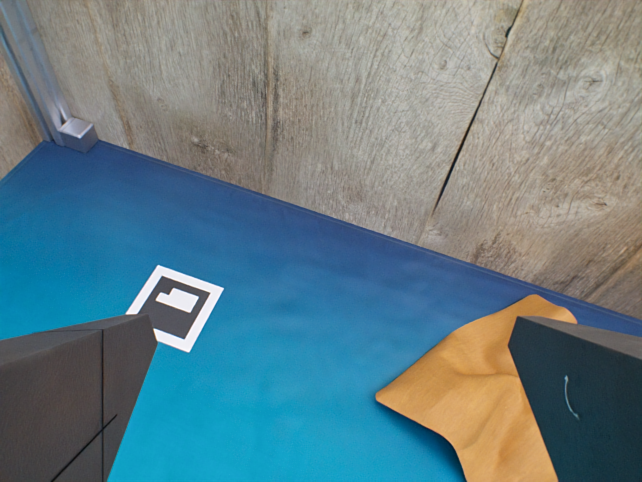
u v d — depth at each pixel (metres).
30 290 0.479
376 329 0.486
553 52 0.345
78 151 0.593
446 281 0.527
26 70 0.510
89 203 0.548
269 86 0.454
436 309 0.505
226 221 0.549
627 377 0.075
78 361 0.088
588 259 0.480
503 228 0.488
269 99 0.466
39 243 0.512
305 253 0.533
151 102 0.525
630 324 0.514
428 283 0.523
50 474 0.079
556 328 0.100
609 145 0.383
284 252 0.531
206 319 0.477
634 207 0.418
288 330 0.477
